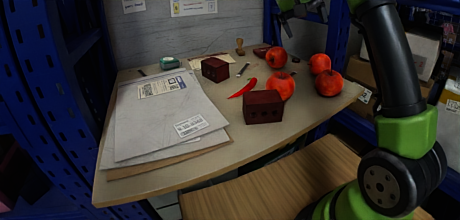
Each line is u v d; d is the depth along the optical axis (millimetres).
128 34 662
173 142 283
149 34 701
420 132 97
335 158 416
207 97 418
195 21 774
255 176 397
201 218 293
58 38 216
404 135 106
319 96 419
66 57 236
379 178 116
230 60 658
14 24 163
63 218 265
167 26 726
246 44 928
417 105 108
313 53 1207
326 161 412
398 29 131
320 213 191
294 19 1030
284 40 1040
